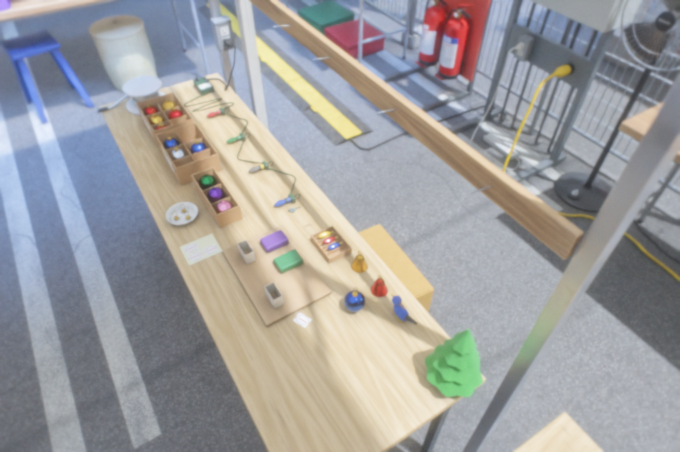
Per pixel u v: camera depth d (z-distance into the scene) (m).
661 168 0.626
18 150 2.946
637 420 1.816
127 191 2.693
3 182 2.741
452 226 2.508
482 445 1.412
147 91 1.867
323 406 1.094
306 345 1.200
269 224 1.491
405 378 1.140
